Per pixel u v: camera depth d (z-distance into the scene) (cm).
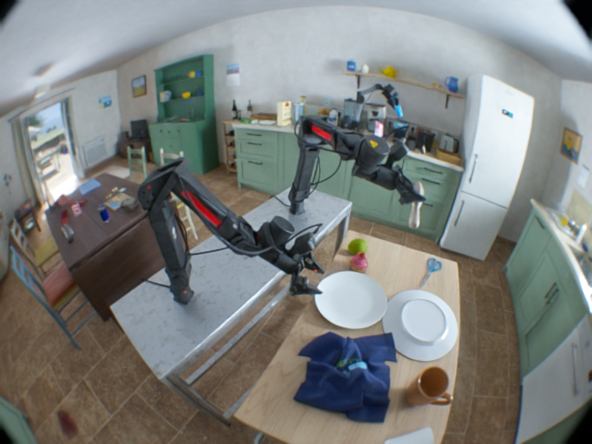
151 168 412.4
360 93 202.4
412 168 207.1
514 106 113.8
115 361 114.7
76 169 410.0
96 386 92.6
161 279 73.7
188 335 57.4
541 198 169.9
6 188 216.4
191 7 166.4
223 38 271.4
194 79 329.0
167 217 50.9
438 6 113.9
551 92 99.4
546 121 124.8
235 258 84.4
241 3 182.8
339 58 229.7
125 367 113.4
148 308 63.0
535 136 145.4
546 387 43.7
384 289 72.6
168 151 380.4
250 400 43.9
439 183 199.4
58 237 108.4
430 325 56.9
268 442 88.3
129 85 413.0
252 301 70.8
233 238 56.6
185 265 60.2
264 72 279.8
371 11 177.3
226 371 126.0
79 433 53.7
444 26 146.6
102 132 456.8
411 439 28.2
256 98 306.5
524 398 60.2
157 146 390.9
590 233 64.7
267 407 42.6
